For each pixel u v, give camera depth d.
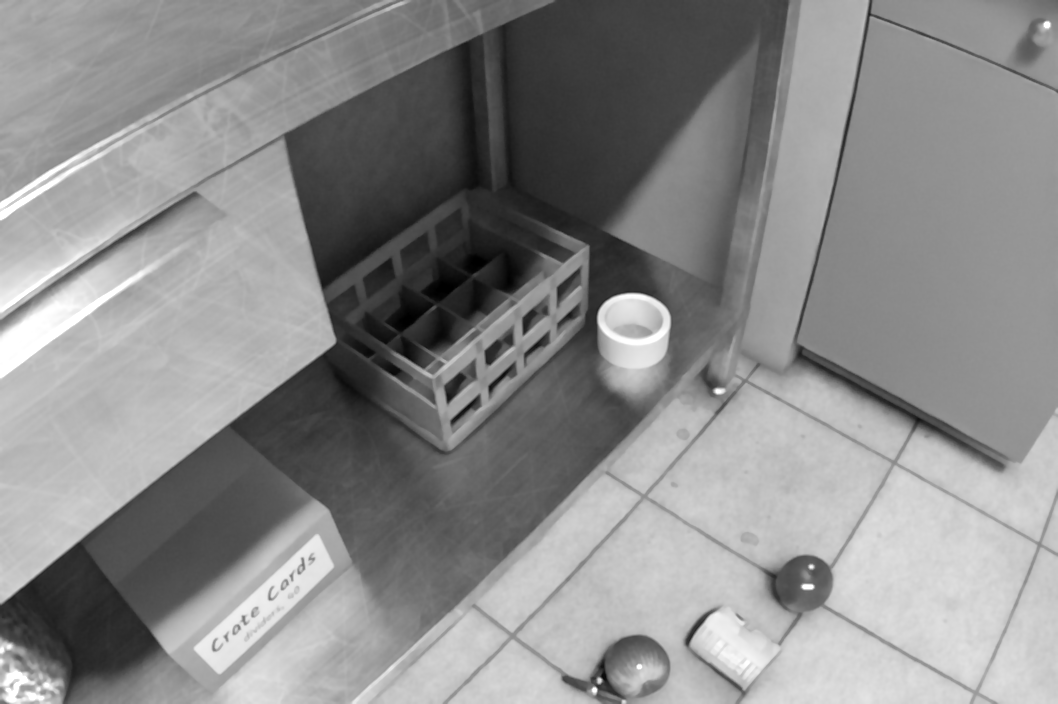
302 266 0.420
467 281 1.139
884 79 0.936
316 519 0.792
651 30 1.138
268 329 0.419
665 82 1.178
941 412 1.156
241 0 0.390
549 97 1.362
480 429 1.032
